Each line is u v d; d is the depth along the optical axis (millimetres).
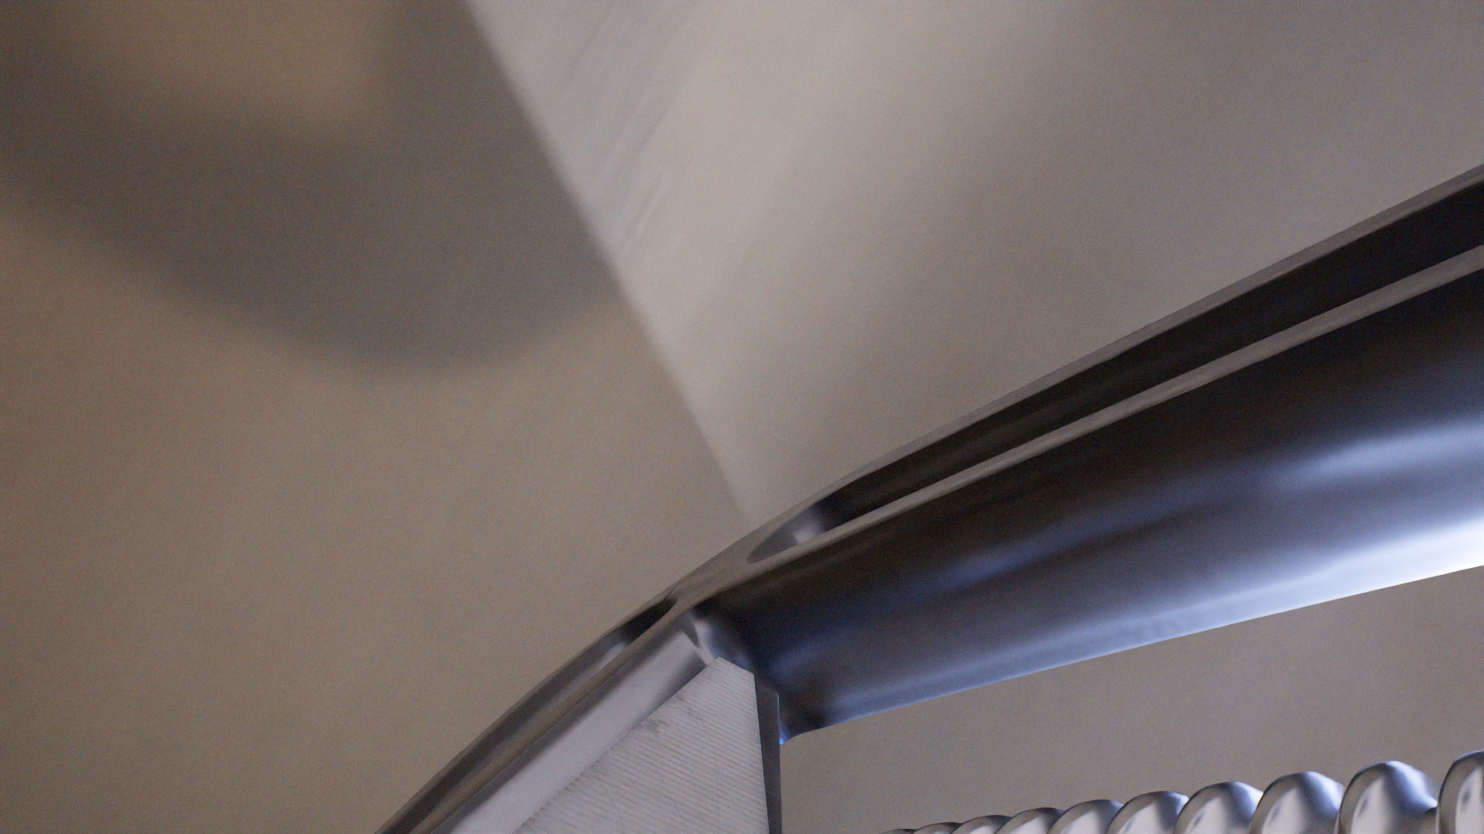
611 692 124
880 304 221
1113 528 98
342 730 225
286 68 205
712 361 220
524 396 218
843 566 119
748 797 55
